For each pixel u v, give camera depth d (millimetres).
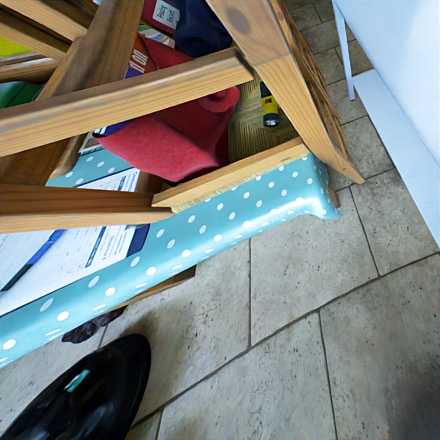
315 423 827
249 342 944
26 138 226
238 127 549
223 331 975
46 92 388
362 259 1002
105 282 444
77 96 214
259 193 479
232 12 173
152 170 389
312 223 1111
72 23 453
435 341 862
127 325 1056
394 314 905
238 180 472
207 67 216
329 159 558
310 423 829
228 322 985
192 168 437
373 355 867
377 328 895
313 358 889
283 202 455
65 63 426
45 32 692
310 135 400
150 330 1030
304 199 454
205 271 1093
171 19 643
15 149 233
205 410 891
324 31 1973
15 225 311
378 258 995
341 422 819
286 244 1084
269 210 452
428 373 833
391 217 1068
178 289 1080
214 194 473
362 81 1282
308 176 475
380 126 1096
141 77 218
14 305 457
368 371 853
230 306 1008
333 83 1609
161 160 385
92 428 838
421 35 286
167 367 963
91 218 361
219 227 453
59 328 446
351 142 1316
